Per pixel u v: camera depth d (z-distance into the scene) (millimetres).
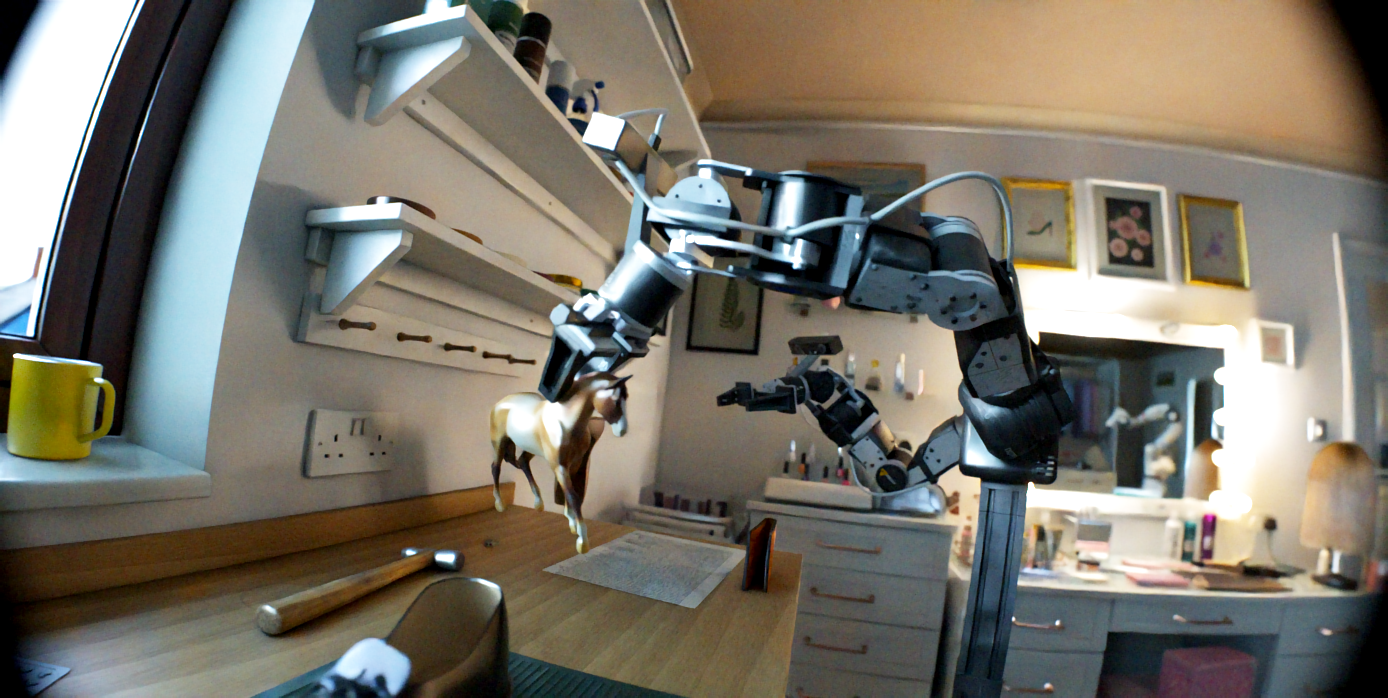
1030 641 1182
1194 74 1310
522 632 452
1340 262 1381
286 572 476
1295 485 1373
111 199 464
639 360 1696
